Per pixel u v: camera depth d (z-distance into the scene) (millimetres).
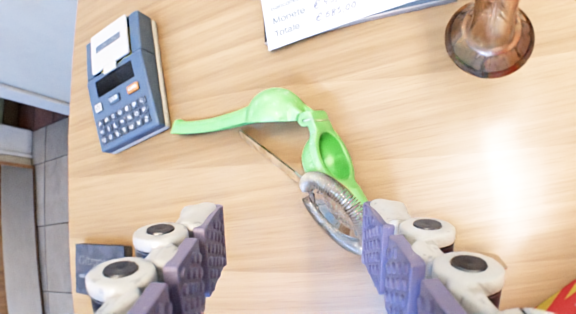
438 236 89
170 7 510
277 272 380
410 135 347
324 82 392
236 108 434
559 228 280
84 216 519
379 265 103
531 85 307
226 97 442
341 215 329
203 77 462
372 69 373
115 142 475
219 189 426
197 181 441
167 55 496
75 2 664
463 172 322
